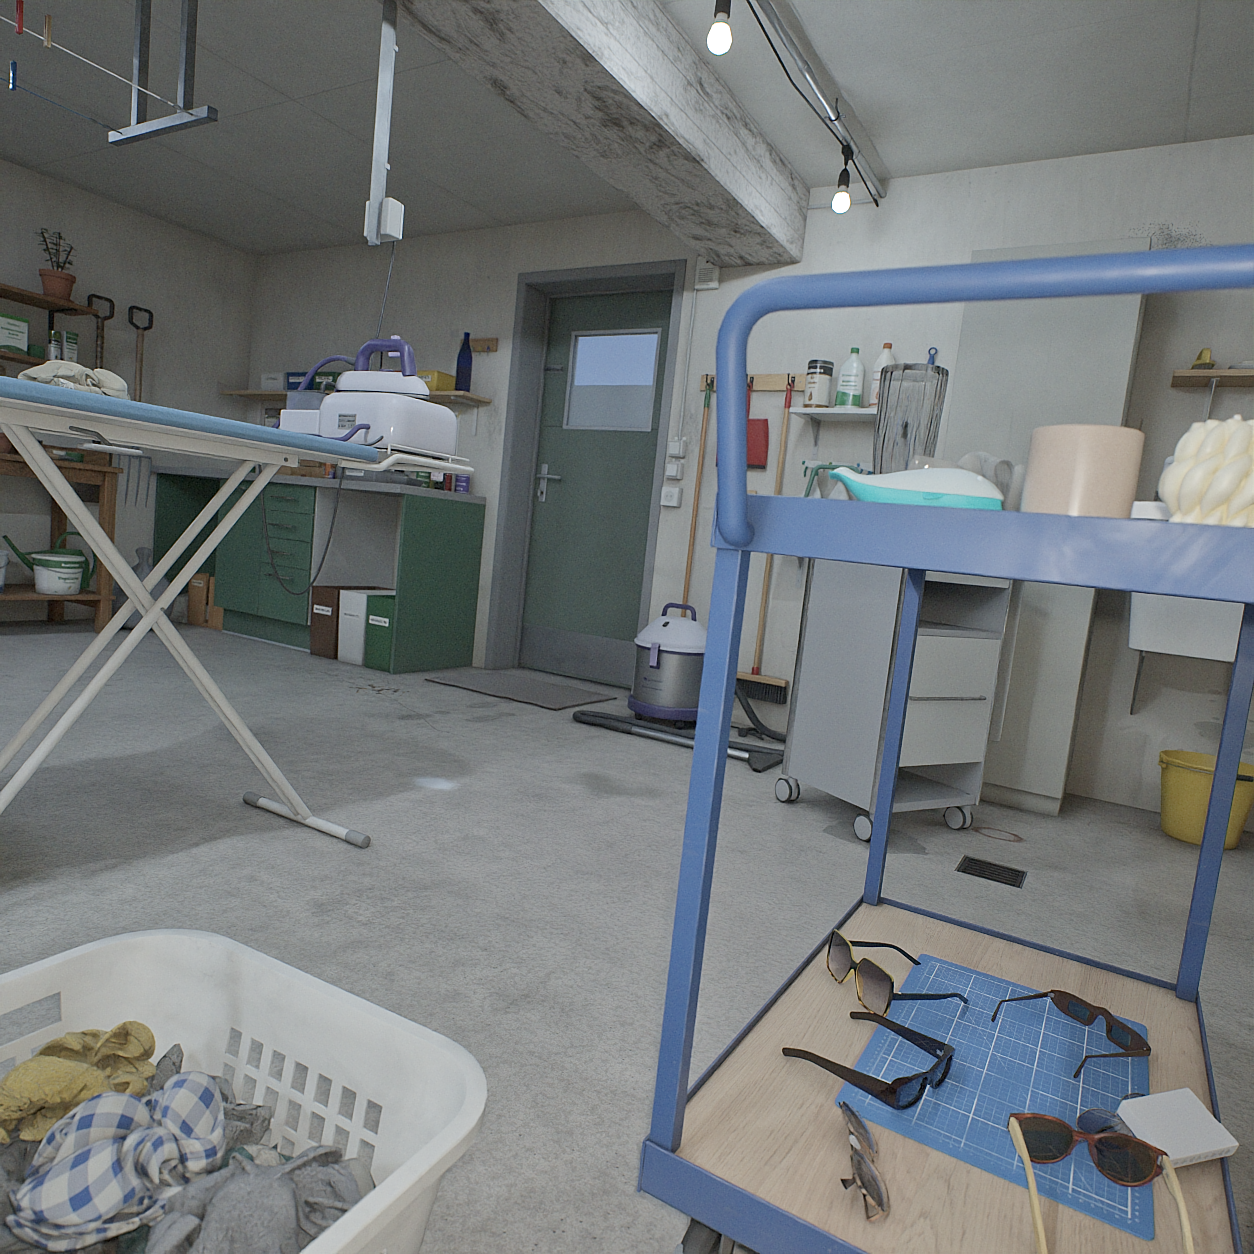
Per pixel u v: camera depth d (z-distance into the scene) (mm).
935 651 2343
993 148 3077
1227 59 2435
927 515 667
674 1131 814
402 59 2894
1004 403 2807
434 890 1761
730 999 1454
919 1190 809
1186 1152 870
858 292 603
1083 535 613
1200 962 1235
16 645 3865
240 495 4647
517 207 4116
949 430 2898
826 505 708
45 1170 720
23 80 3335
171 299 4987
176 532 5172
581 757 2940
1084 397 2689
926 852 2322
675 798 2577
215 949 958
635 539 4302
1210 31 2323
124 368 4817
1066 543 619
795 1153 842
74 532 4538
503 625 4567
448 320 4605
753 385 3709
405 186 4001
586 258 4144
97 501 4744
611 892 1843
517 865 1937
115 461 4847
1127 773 3061
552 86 2390
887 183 3409
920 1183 818
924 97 2793
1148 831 2756
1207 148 2873
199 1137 758
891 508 681
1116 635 3062
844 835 2394
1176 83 2574
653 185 2980
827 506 708
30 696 2987
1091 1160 873
